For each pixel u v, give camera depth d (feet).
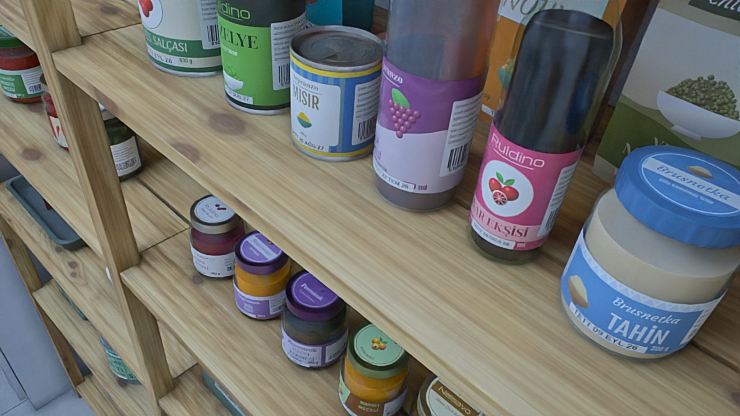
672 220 0.886
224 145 1.511
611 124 1.448
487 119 1.698
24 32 1.924
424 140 1.216
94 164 2.138
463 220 1.355
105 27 2.003
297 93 1.416
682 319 0.982
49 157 3.086
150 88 1.707
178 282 2.482
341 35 1.486
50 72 1.887
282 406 2.071
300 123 1.462
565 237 1.339
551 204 1.133
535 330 1.114
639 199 0.918
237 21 1.472
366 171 1.475
